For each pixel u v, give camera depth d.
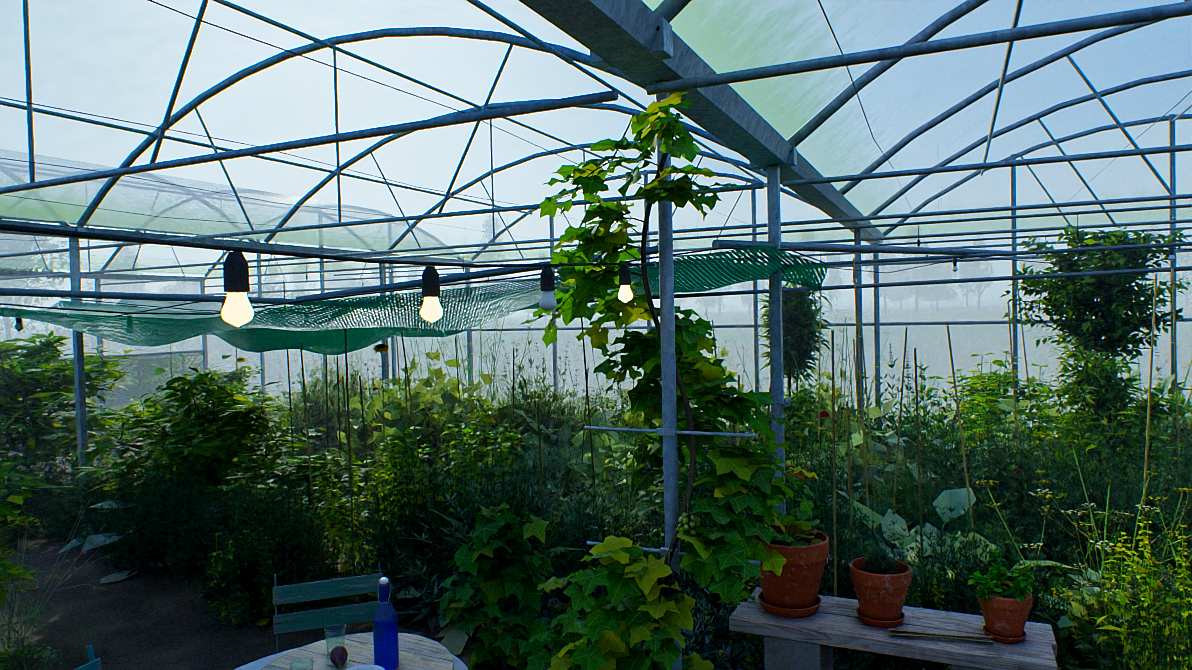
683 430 2.687
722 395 2.620
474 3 3.650
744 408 2.608
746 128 3.264
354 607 3.111
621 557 2.451
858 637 2.546
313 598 3.072
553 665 2.384
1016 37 1.868
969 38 1.908
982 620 2.650
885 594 2.584
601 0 1.909
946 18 3.708
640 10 2.097
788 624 2.661
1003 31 1.878
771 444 2.576
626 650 2.582
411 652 2.315
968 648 2.438
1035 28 1.847
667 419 2.555
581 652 2.370
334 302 3.501
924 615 2.706
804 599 2.712
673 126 2.334
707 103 2.825
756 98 3.332
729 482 2.496
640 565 2.434
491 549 3.114
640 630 2.343
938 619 2.669
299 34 5.061
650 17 2.161
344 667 2.224
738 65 2.937
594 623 2.400
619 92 5.229
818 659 2.606
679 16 2.385
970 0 3.665
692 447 2.562
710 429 2.666
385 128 2.684
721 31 2.628
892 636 2.542
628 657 2.579
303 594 3.064
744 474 2.495
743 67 2.979
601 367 2.804
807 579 2.691
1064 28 1.824
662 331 2.554
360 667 2.106
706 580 2.381
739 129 3.249
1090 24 1.801
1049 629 2.562
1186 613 2.605
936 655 2.445
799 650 2.632
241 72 5.710
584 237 2.469
